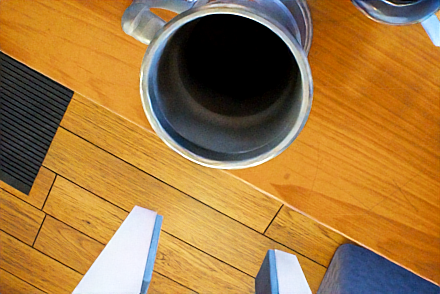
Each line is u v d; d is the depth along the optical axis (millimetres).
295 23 412
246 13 326
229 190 1432
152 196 1463
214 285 1543
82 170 1458
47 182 1484
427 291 1345
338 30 458
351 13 451
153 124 358
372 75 468
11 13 482
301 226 1447
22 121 1420
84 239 1536
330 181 507
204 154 366
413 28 449
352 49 462
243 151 370
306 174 507
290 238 1463
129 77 492
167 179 1440
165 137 360
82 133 1420
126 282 146
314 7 453
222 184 1428
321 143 495
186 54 407
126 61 487
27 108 1405
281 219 1446
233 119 402
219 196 1441
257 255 1493
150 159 1425
